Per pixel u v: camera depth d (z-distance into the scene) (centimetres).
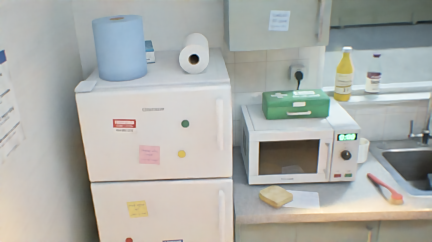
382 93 210.7
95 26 150.7
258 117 186.2
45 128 155.5
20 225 130.9
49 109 160.5
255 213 164.0
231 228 165.8
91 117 149.5
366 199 167.0
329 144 166.6
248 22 162.7
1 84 122.3
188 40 162.1
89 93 146.4
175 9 193.2
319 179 178.3
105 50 151.8
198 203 161.7
